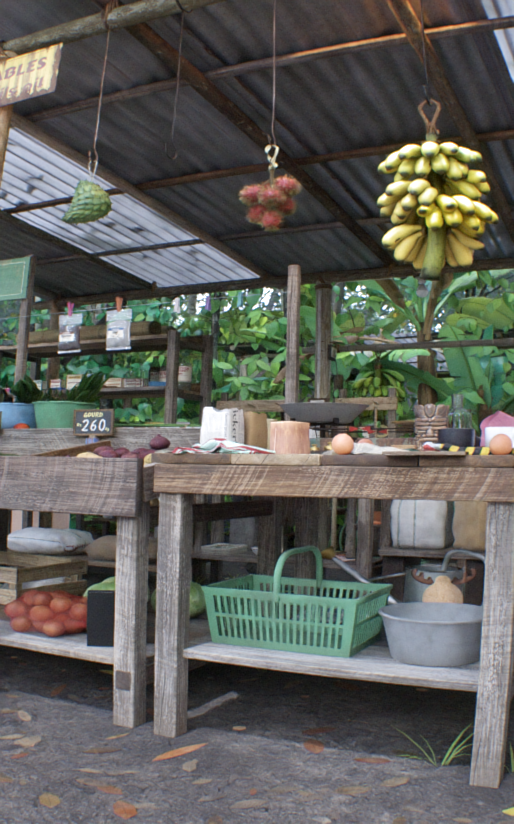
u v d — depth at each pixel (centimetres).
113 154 301.5
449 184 148.6
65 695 195.6
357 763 150.2
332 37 213.4
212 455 167.6
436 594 181.7
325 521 401.7
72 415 264.5
